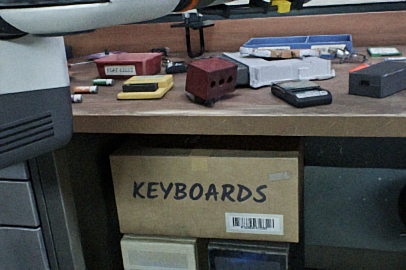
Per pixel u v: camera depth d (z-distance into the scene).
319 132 0.717
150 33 1.441
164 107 0.816
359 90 0.795
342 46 1.138
